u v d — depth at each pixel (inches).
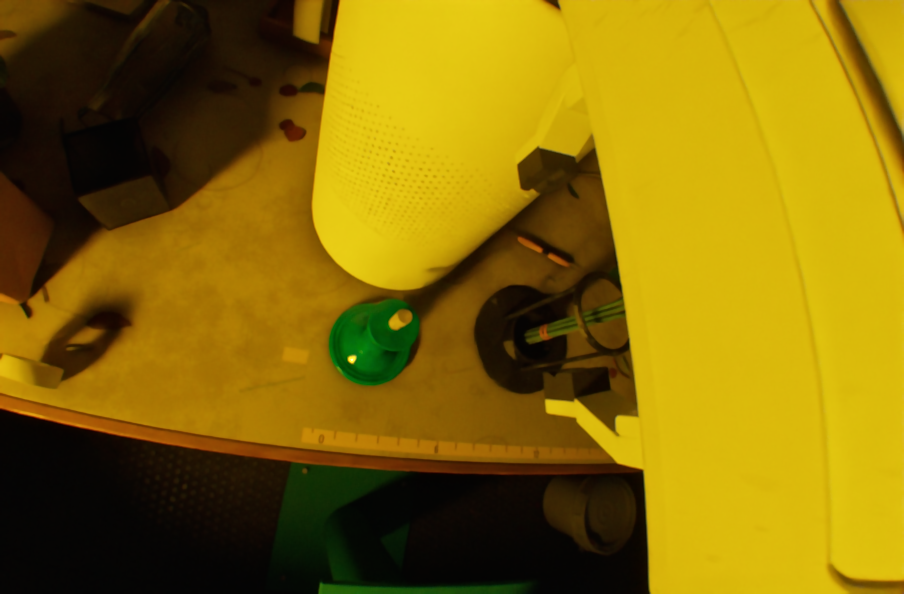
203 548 36.25
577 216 25.79
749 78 2.19
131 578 31.89
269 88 18.58
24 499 29.32
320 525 42.10
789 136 2.00
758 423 2.14
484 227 12.09
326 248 16.59
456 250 13.74
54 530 29.85
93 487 33.12
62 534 30.12
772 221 2.08
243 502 39.71
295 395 15.03
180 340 13.68
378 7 6.23
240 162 16.81
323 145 11.72
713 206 2.45
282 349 15.34
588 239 25.57
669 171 2.77
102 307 12.65
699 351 2.56
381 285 17.17
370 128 8.74
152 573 33.04
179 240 14.68
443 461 16.84
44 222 11.70
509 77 6.17
